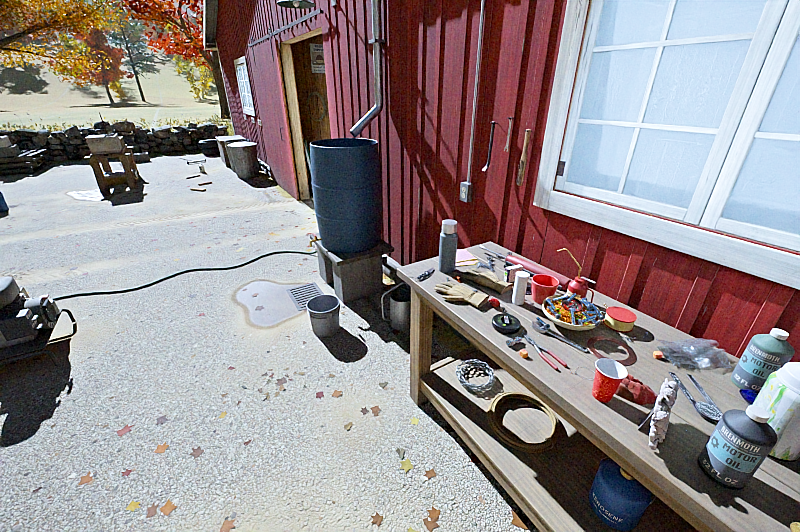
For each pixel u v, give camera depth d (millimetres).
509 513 1553
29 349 2302
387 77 2741
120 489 1652
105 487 1661
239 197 6018
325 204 2787
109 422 1983
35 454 1811
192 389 2197
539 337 1274
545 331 1284
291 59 5021
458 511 1561
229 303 3069
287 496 1621
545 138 1657
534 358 1176
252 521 1528
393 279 3440
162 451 1821
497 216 2069
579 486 1434
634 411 983
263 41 5531
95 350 2527
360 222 2847
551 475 1475
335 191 2705
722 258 1190
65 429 1943
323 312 2530
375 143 2751
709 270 1245
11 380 2271
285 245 4188
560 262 1777
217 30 8995
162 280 3440
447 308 1452
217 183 6900
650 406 999
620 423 949
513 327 1287
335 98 3669
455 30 2019
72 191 6410
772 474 823
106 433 1920
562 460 1534
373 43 2643
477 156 2094
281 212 5290
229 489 1650
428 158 2529
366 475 1707
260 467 1745
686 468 837
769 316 1136
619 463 976
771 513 748
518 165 1790
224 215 5163
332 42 3430
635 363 1153
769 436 725
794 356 1112
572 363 1154
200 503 1595
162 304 3059
